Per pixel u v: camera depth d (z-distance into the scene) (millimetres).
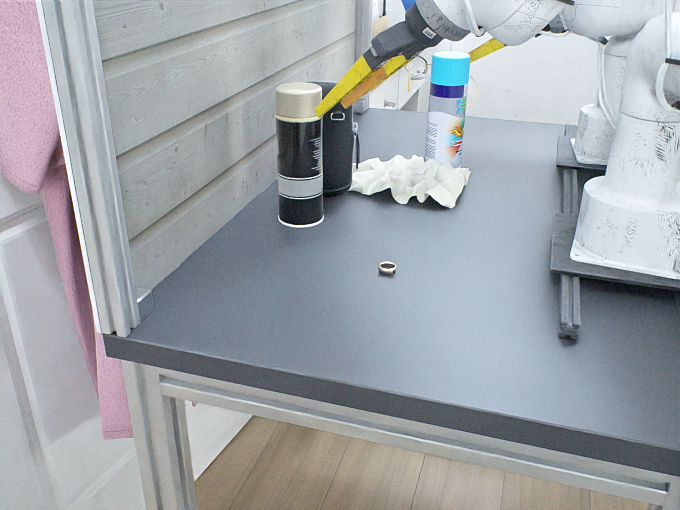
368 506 1495
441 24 697
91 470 1209
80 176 628
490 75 2906
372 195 1069
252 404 703
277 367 661
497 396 624
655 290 805
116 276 671
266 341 701
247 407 708
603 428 586
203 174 880
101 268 676
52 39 573
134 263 752
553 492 1537
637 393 630
